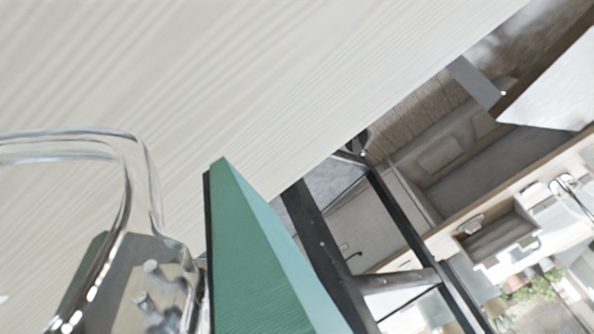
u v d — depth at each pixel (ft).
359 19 0.446
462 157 6.415
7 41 0.309
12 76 0.332
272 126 0.530
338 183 4.726
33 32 0.312
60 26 0.317
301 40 0.434
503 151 6.811
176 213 0.597
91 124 0.404
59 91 0.361
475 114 5.662
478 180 6.882
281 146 0.575
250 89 0.460
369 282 2.889
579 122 4.194
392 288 3.064
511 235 5.667
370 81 0.544
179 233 0.646
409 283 3.321
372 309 3.508
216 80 0.428
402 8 0.461
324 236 2.883
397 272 3.306
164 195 0.549
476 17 0.532
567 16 4.152
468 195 6.893
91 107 0.388
